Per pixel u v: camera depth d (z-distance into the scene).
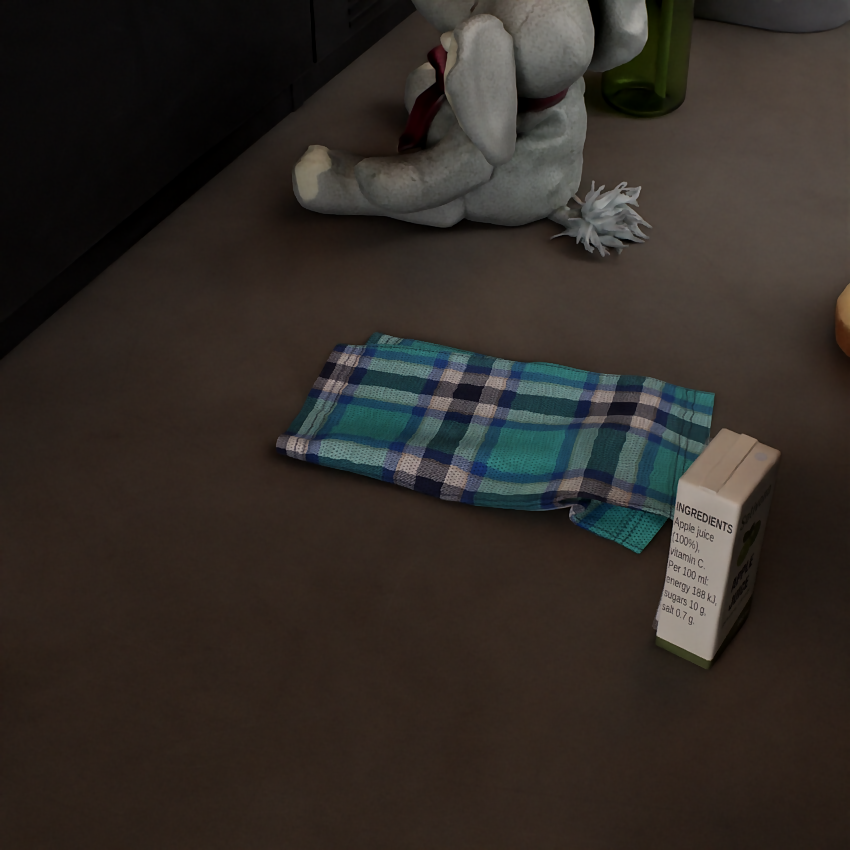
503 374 0.919
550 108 1.013
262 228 1.064
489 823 0.665
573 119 1.029
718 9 1.333
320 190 1.049
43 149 0.885
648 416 0.873
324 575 0.790
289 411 0.899
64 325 0.973
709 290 0.998
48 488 0.846
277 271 1.020
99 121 0.930
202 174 1.104
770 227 1.061
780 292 0.996
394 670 0.738
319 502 0.835
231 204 1.091
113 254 1.026
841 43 1.312
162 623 0.763
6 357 0.946
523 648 0.749
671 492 0.825
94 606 0.773
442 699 0.723
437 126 1.031
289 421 0.892
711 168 1.129
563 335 0.958
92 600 0.776
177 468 0.859
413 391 0.906
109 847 0.655
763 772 0.685
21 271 0.902
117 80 0.934
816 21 1.314
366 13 1.225
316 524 0.821
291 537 0.813
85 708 0.718
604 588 0.781
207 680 0.733
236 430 0.885
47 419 0.895
